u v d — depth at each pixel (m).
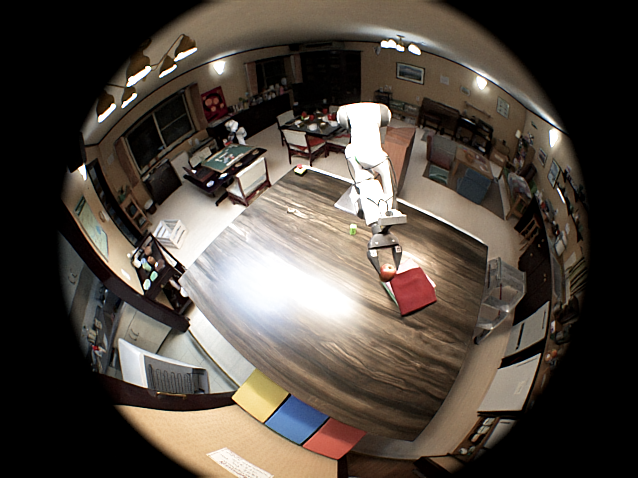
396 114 4.317
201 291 0.950
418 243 1.057
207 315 0.867
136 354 0.585
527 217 1.720
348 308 0.874
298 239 1.124
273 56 3.308
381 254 1.033
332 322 0.840
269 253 1.079
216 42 0.901
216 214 2.541
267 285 0.965
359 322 0.831
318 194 1.340
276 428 0.723
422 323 0.793
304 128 2.719
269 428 0.766
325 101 4.243
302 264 1.027
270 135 3.981
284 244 1.109
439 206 2.382
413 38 1.321
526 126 1.638
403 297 0.844
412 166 2.952
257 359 0.743
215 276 1.005
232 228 1.210
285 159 3.231
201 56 1.262
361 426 0.528
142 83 0.576
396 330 0.791
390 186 0.725
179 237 2.344
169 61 0.365
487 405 0.641
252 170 2.054
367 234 1.116
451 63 2.179
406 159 1.876
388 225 0.603
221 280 0.989
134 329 0.982
